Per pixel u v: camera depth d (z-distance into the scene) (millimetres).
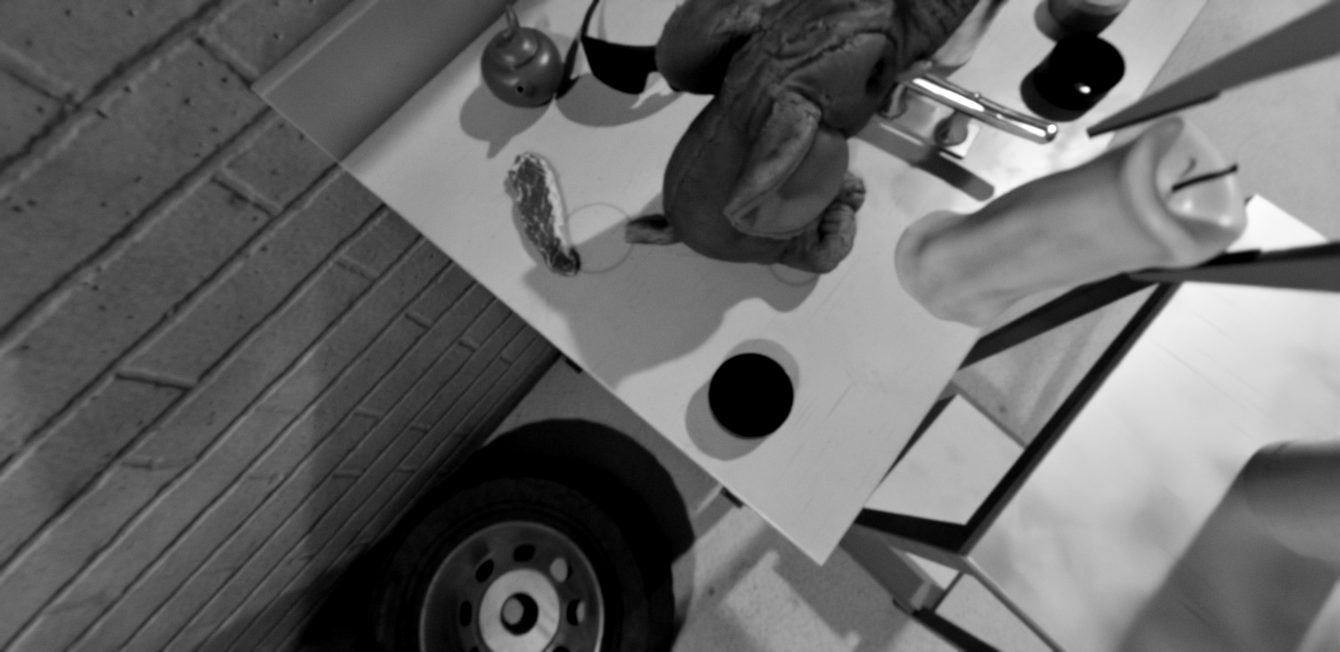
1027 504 428
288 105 470
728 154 373
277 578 976
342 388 794
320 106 493
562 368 1395
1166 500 423
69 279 438
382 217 657
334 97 498
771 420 420
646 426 1340
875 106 339
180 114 429
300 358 691
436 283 821
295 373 700
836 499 425
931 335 461
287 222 559
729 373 433
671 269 491
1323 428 434
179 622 828
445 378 1019
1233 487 424
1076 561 414
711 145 379
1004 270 209
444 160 539
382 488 1086
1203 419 440
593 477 1145
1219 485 425
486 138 544
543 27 584
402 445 1043
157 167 438
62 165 391
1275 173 1459
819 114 315
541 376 1389
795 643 1182
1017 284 211
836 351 461
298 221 569
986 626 1173
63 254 424
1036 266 199
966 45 510
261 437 722
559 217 502
